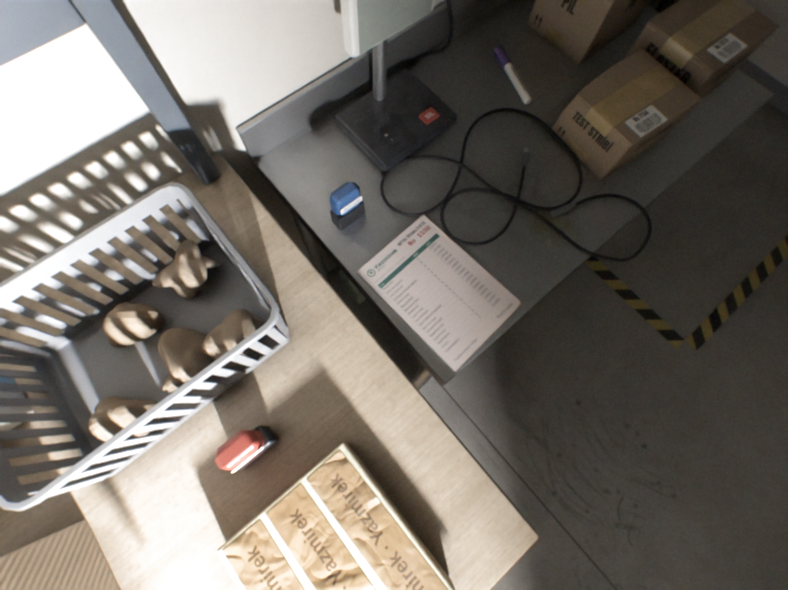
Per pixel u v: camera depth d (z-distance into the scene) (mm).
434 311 590
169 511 462
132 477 473
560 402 1336
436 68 745
